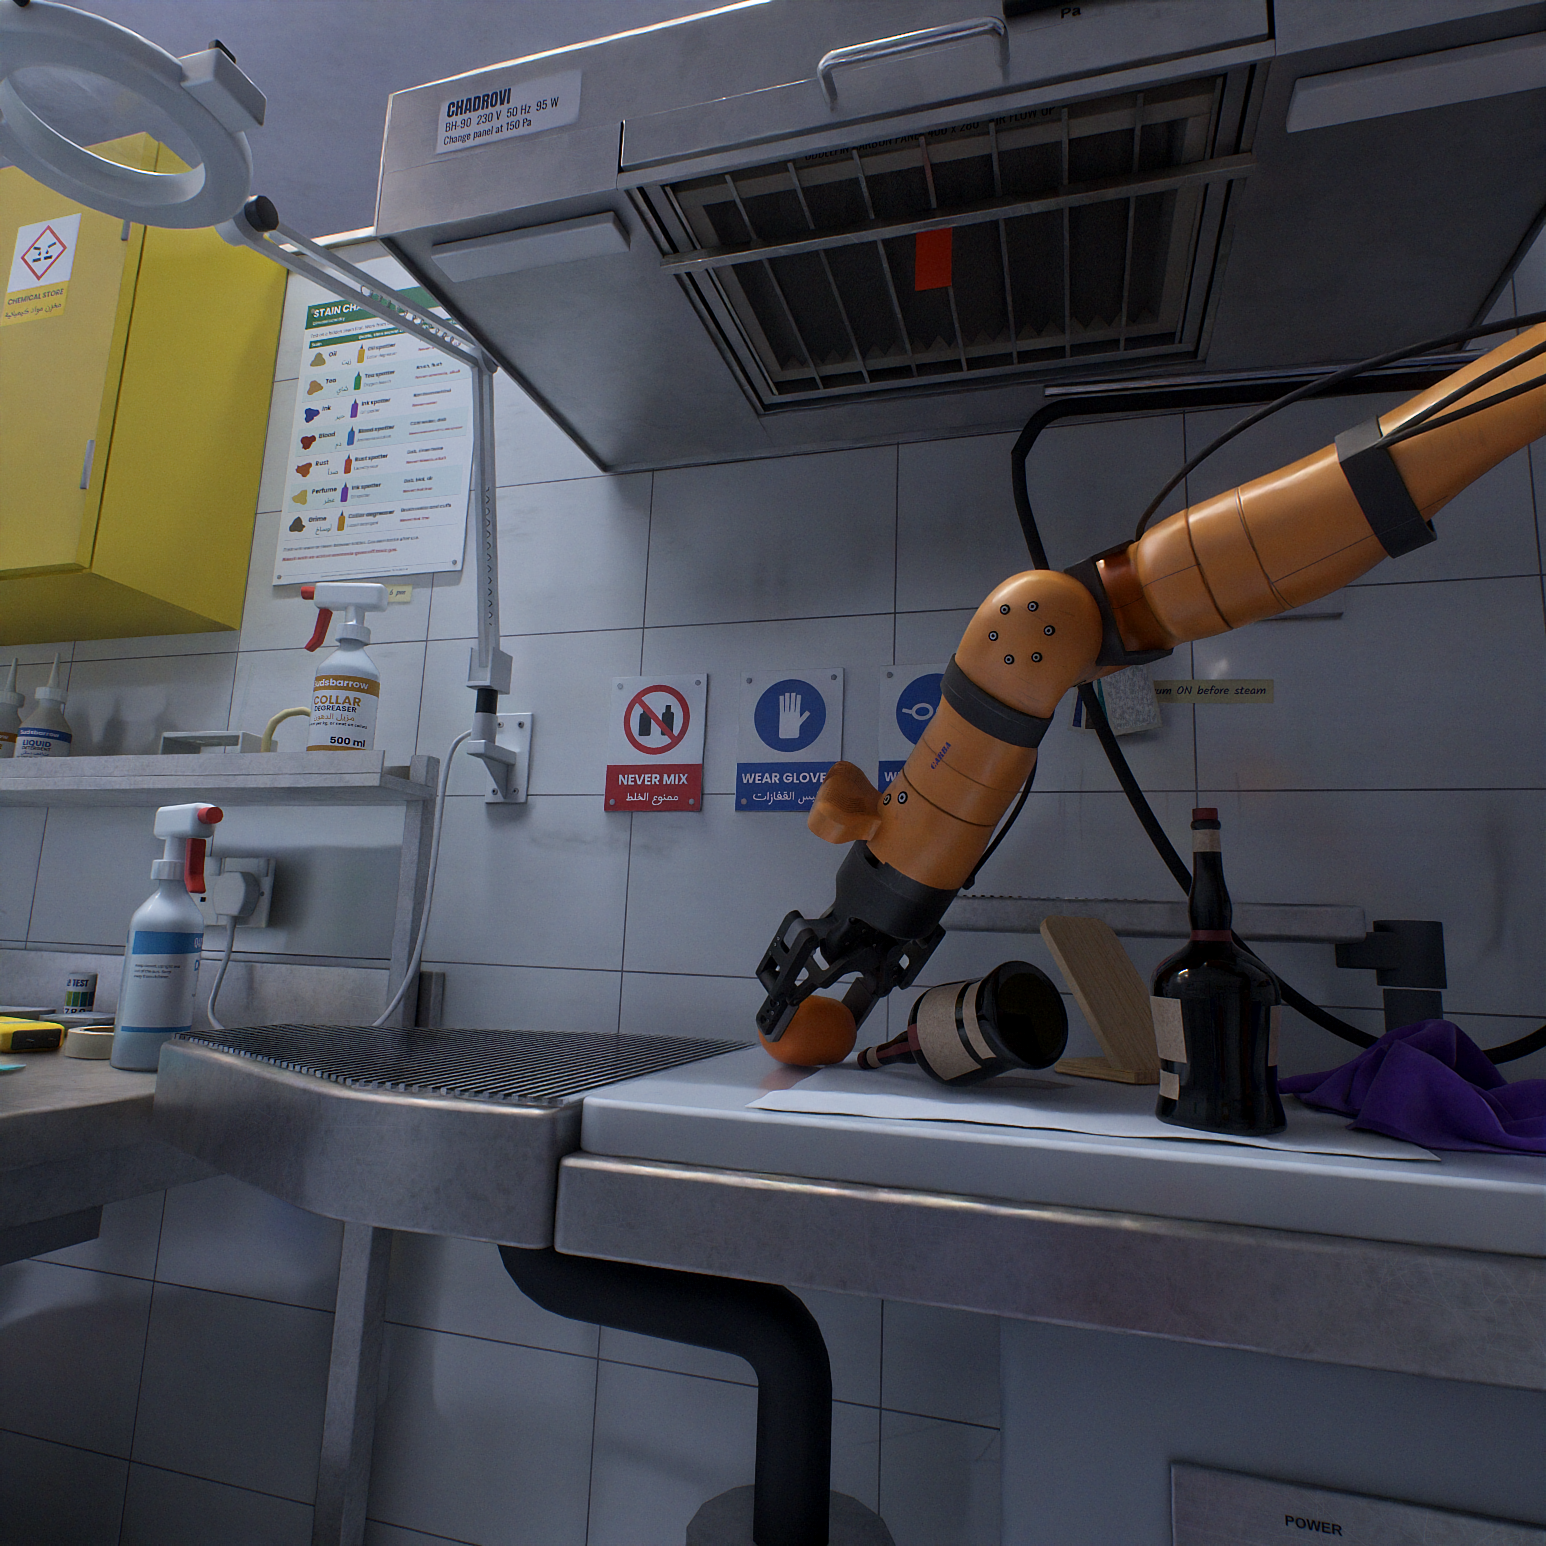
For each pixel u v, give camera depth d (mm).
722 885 1111
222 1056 697
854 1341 989
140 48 652
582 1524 1035
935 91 699
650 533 1216
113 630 1401
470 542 1292
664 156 758
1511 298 980
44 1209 747
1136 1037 706
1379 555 486
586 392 1076
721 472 1202
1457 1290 401
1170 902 843
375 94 3389
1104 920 856
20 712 1474
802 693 1119
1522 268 982
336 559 1347
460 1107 543
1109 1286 437
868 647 1110
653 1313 709
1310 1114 566
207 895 1271
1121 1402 493
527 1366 1081
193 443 1308
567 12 3060
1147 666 990
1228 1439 478
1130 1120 524
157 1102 744
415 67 3277
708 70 765
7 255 1285
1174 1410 486
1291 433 1018
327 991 1199
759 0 845
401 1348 1127
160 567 1258
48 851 1411
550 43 3169
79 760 1205
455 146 826
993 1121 505
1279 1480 467
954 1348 962
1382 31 619
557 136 797
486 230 835
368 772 1080
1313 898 939
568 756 1196
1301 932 806
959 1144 479
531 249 838
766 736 1123
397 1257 1147
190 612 1306
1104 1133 489
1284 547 493
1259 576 503
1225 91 685
